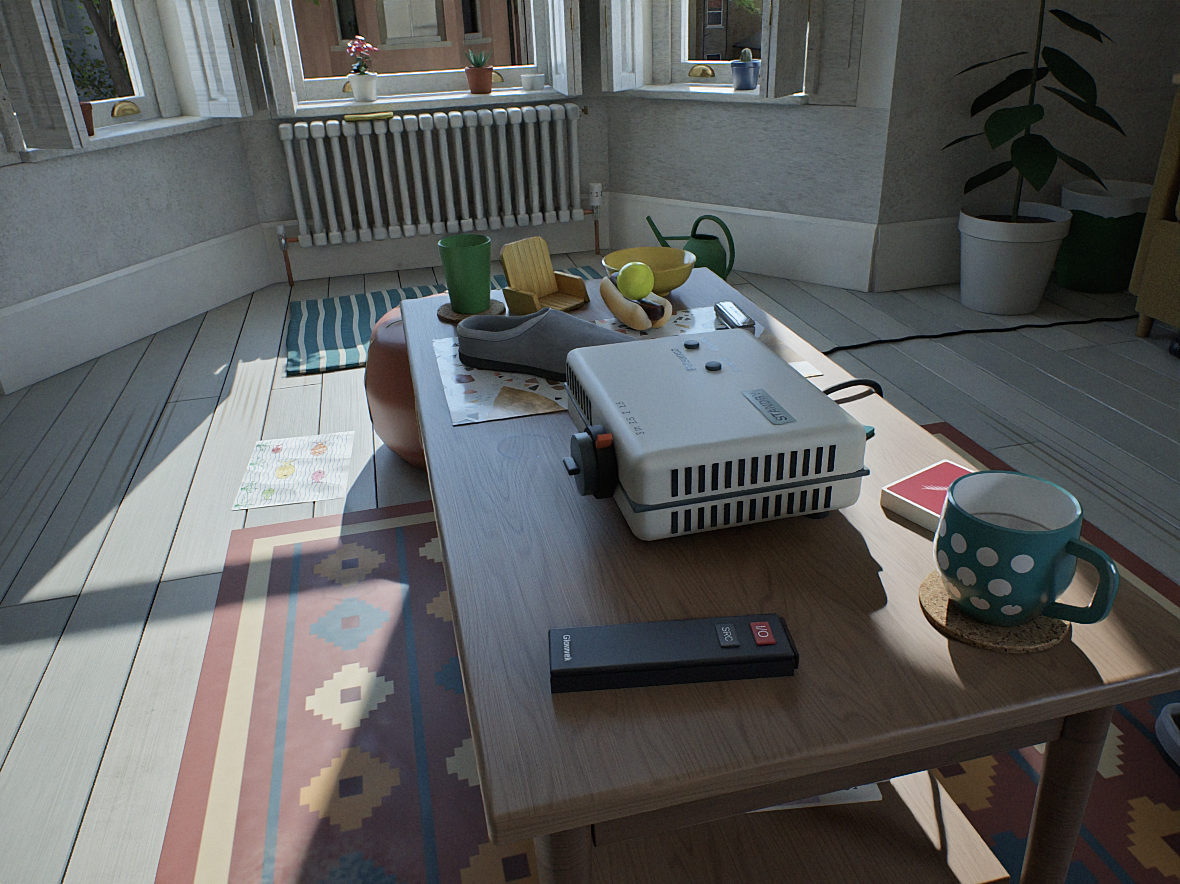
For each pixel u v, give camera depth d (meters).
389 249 3.073
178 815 1.044
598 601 0.672
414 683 1.228
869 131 2.518
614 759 0.534
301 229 2.888
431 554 1.511
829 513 0.769
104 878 0.977
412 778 1.079
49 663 1.310
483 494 0.823
